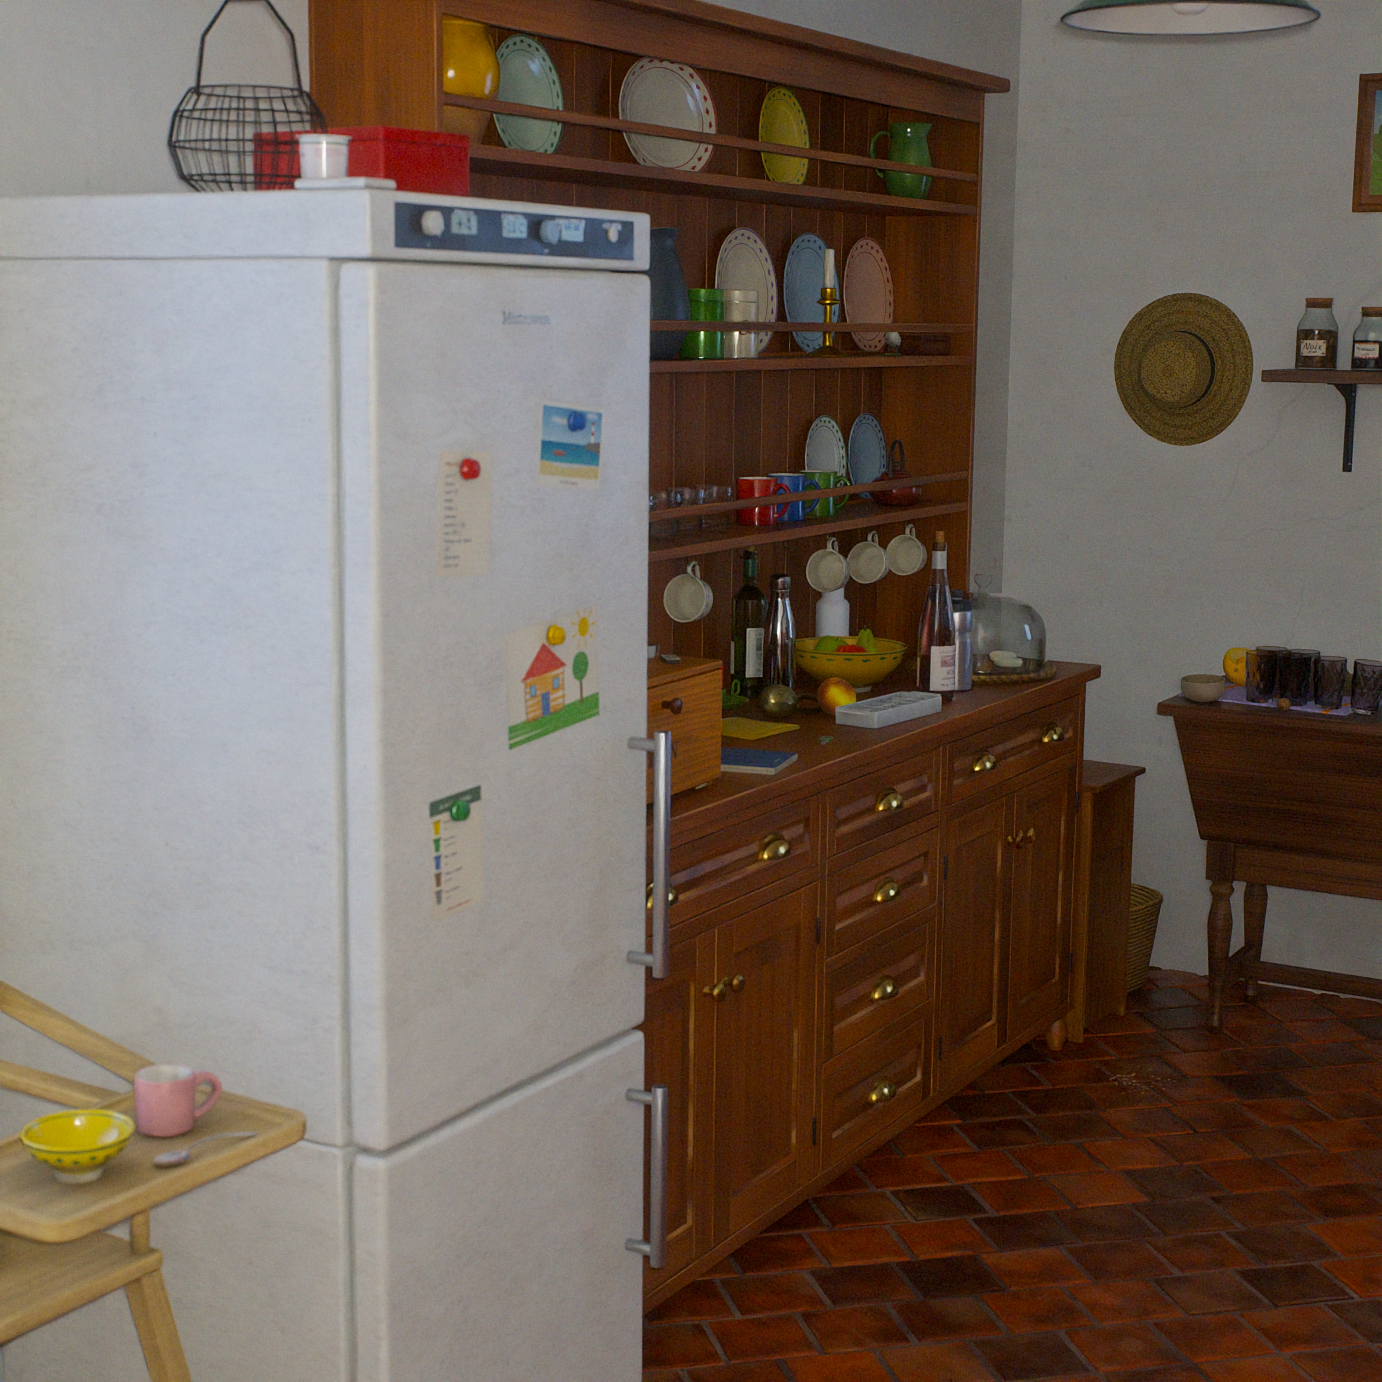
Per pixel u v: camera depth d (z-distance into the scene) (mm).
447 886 2721
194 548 2679
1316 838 5156
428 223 2559
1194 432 5674
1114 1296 3914
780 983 3925
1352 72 5376
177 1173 2333
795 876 3933
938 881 4484
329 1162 2702
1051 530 5910
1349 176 5411
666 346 4039
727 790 3703
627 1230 3175
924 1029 4493
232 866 2717
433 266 2595
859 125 5006
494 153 3454
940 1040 4560
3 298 2780
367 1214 2683
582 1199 3061
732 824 3715
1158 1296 3916
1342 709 5132
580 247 2852
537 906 2898
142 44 3119
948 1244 4124
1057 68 5736
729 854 3732
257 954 2715
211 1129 2491
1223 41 5518
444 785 2698
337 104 3400
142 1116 2459
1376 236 5398
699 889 3650
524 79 3871
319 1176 2713
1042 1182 4426
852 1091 4238
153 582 2719
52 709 2833
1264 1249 4120
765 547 4803
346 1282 2725
